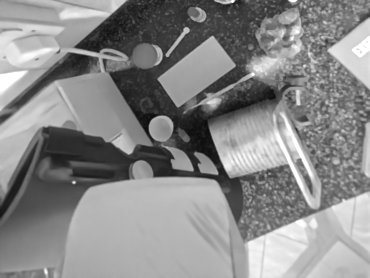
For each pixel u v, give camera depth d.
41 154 0.221
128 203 0.086
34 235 0.195
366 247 1.117
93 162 0.241
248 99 0.414
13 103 0.506
